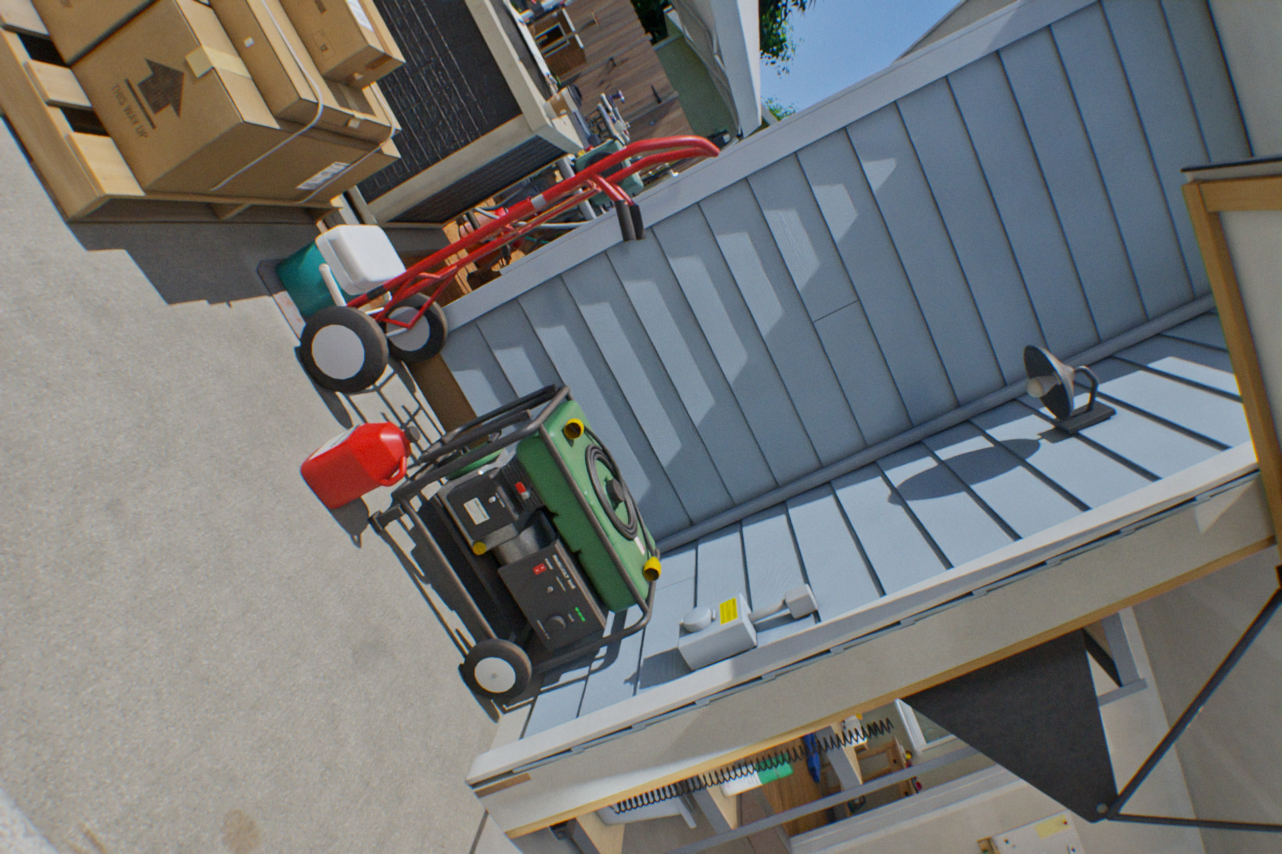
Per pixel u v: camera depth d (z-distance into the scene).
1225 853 3.838
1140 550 1.524
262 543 1.525
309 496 1.738
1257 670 2.617
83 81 1.389
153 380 1.431
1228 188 1.158
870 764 6.619
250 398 1.689
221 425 1.561
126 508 1.247
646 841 2.604
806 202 2.303
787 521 2.405
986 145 2.215
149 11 1.344
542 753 1.763
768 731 1.709
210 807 1.143
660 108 12.491
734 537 2.488
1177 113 2.156
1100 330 2.360
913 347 2.418
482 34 2.293
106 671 1.083
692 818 2.082
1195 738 3.594
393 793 1.552
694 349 2.461
